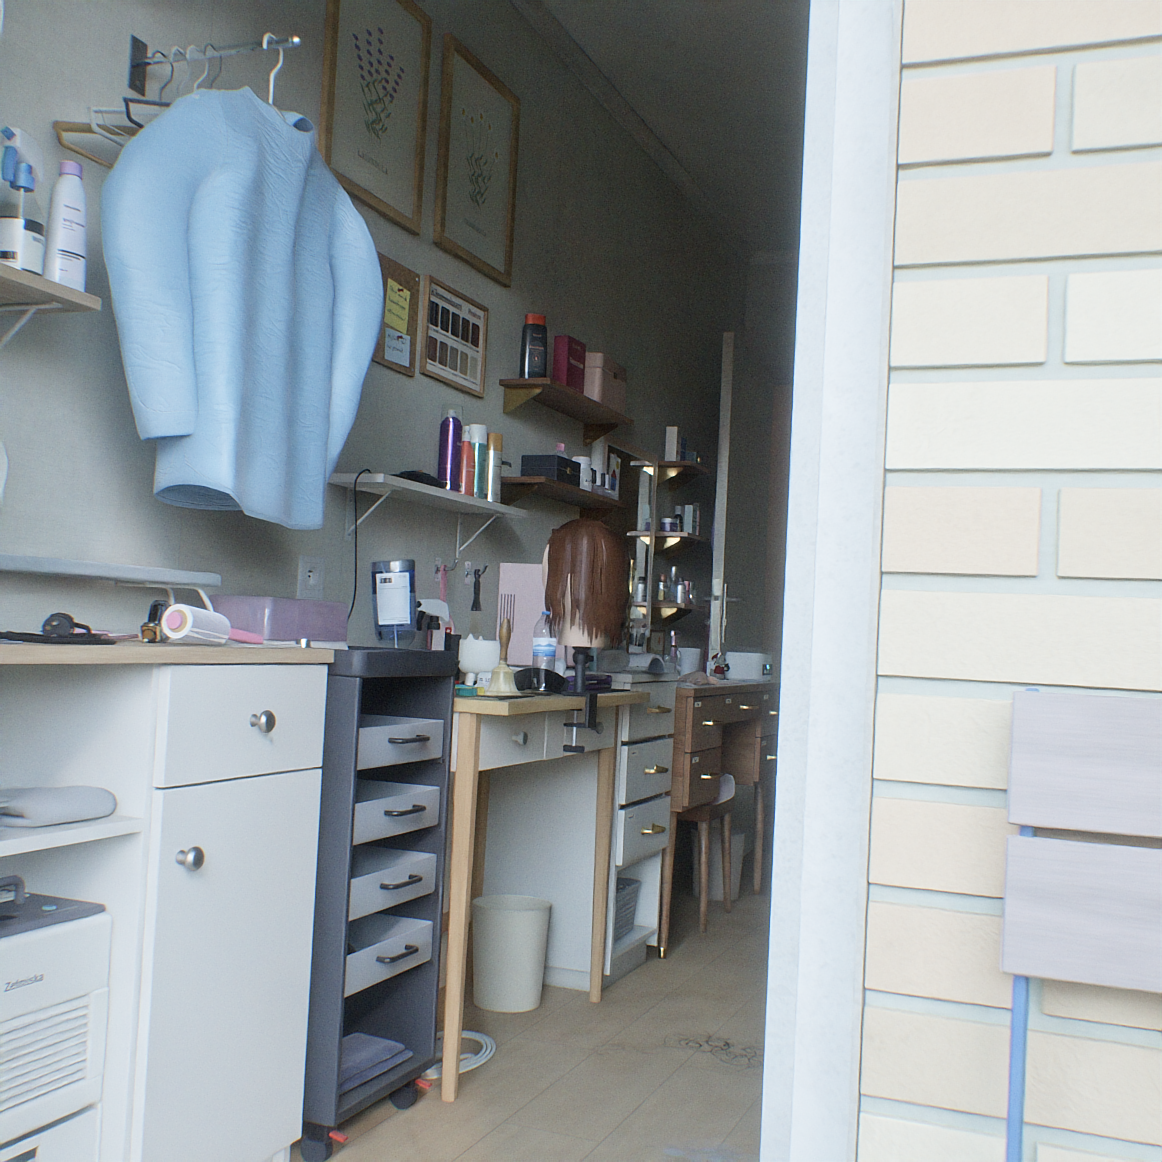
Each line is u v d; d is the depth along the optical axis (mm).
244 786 1960
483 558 3459
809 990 847
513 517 3625
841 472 858
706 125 4388
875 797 795
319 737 2144
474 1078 2636
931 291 798
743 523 5197
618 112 4247
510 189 3503
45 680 1861
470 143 3293
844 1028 838
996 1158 758
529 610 3439
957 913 774
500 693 2694
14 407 1965
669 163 4710
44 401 2020
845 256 865
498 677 2712
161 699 1799
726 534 4886
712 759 3890
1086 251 767
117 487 2175
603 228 4190
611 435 4211
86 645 1657
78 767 1831
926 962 778
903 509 797
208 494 2058
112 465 2162
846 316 862
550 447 3849
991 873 768
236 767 1940
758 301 5806
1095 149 771
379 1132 2332
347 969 2184
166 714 1795
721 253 5446
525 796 3402
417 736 2376
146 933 1788
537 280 3725
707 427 5337
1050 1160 747
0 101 1923
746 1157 2301
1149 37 762
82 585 2107
